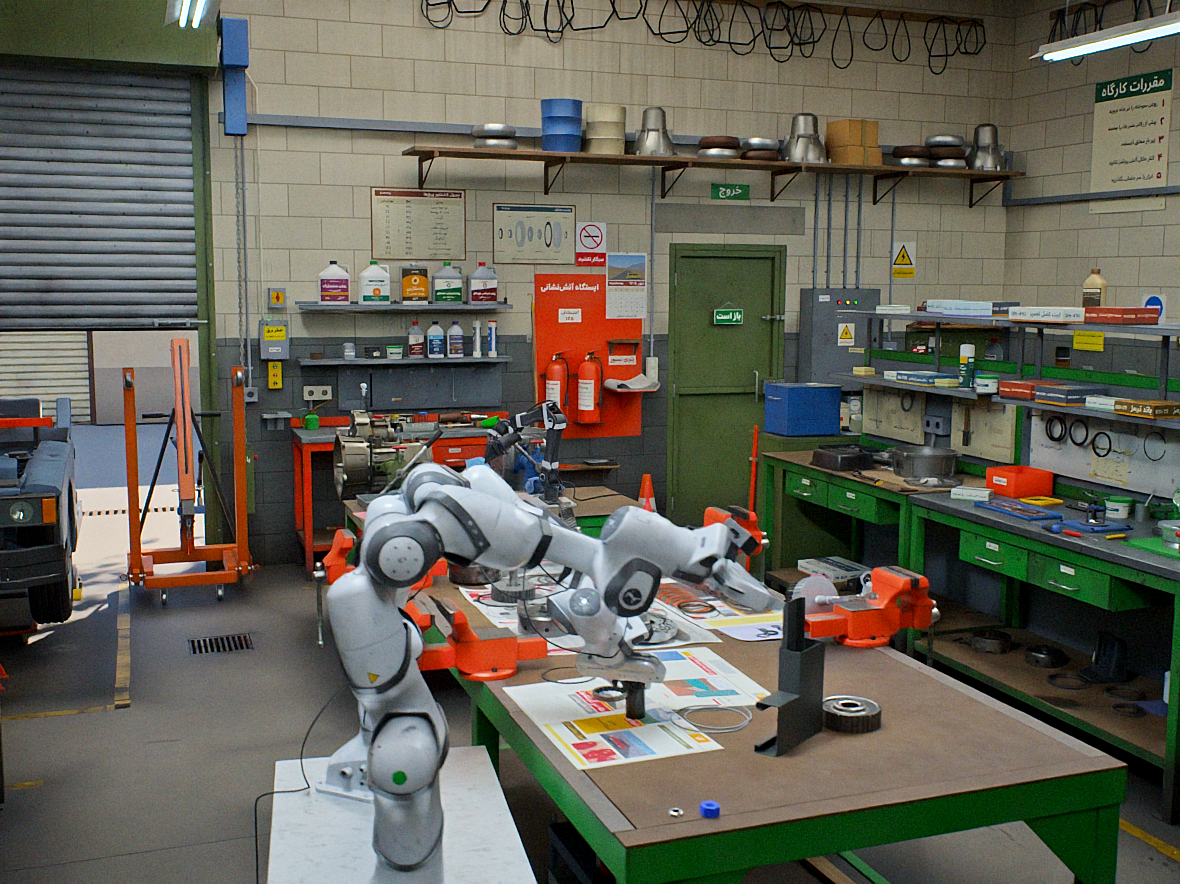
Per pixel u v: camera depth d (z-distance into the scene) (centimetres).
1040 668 526.6
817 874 343.3
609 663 269.5
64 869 389.9
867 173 901.8
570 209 842.0
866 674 315.6
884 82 914.3
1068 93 896.7
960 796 243.6
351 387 802.7
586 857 287.6
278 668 590.6
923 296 947.6
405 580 192.9
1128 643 527.4
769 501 693.4
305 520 754.2
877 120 916.0
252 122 760.9
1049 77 914.4
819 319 897.8
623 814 232.9
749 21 866.4
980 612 613.3
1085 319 516.2
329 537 780.9
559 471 862.3
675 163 833.1
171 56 709.4
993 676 515.6
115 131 732.5
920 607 345.8
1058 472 558.5
